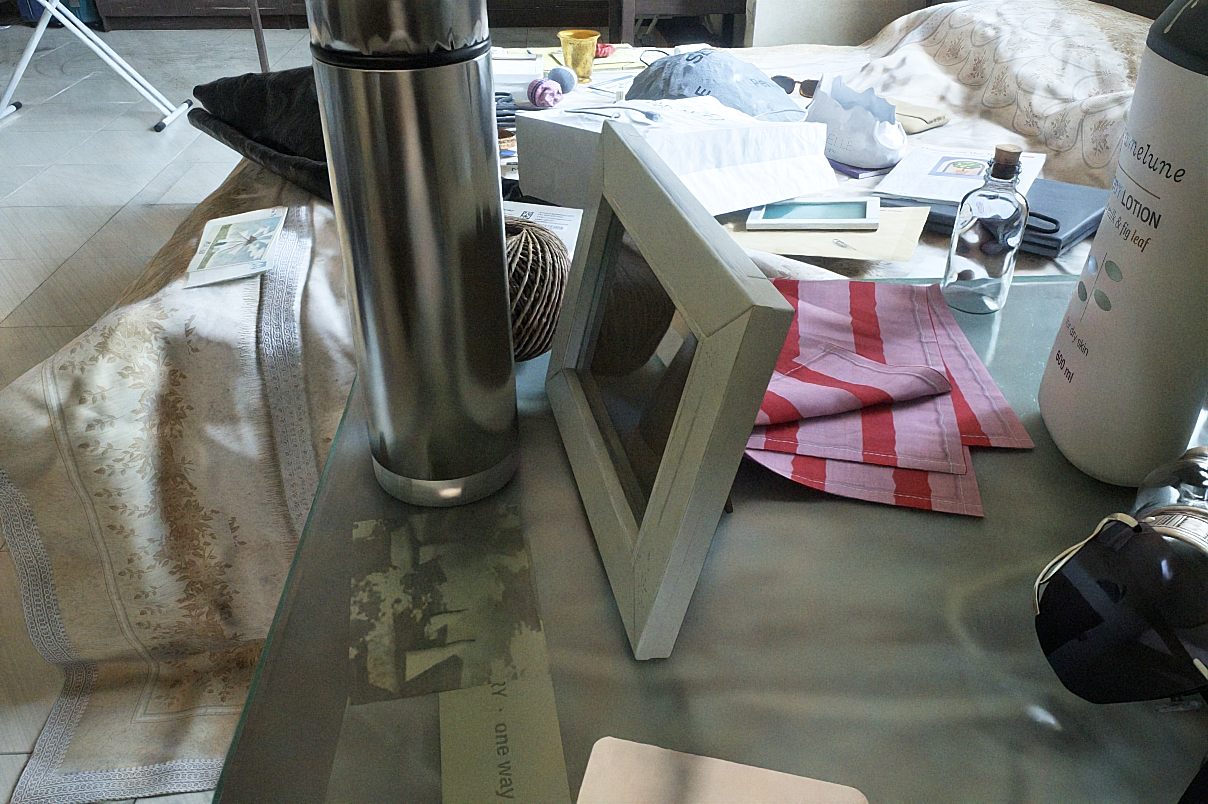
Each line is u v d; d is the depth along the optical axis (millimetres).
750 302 272
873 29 3175
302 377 1153
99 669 1317
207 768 1189
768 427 467
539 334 508
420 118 324
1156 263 384
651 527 334
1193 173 360
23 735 1237
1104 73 1837
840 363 517
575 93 2107
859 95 1708
